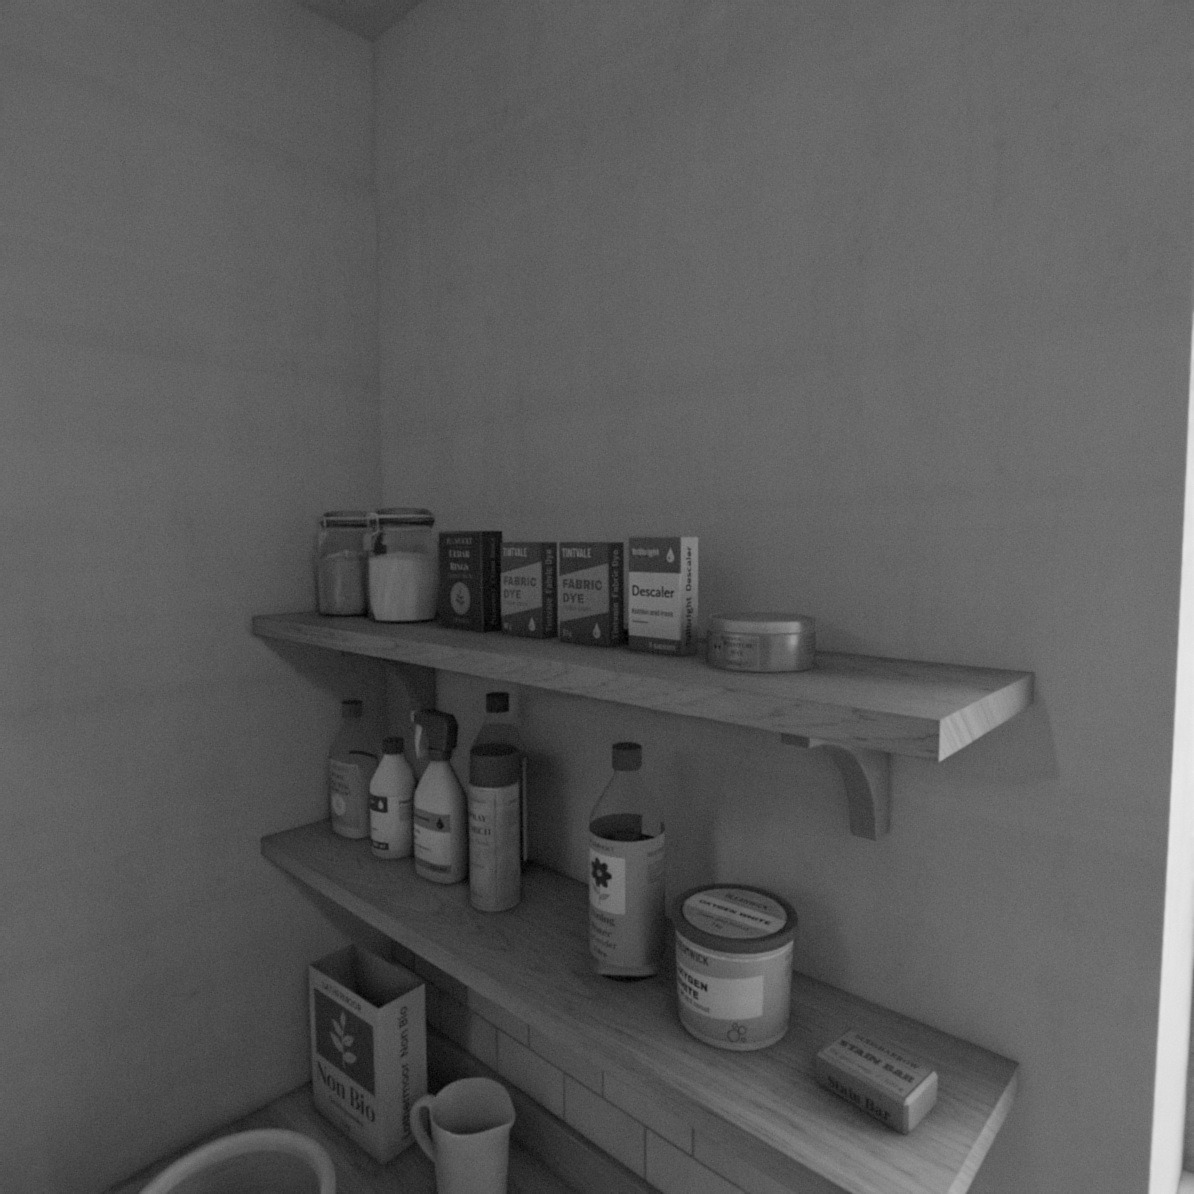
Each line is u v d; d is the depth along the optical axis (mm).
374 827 1150
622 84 951
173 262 1107
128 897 1099
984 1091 658
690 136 887
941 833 734
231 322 1170
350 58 1292
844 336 774
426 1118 1192
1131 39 600
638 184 942
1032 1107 691
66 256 1012
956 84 689
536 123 1057
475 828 985
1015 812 689
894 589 753
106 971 1082
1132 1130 639
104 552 1059
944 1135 610
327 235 1277
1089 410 634
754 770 874
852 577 782
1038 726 672
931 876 743
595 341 1004
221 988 1201
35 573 1002
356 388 1328
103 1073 1084
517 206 1092
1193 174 579
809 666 690
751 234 839
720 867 913
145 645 1102
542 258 1063
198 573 1151
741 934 715
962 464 704
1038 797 675
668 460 933
